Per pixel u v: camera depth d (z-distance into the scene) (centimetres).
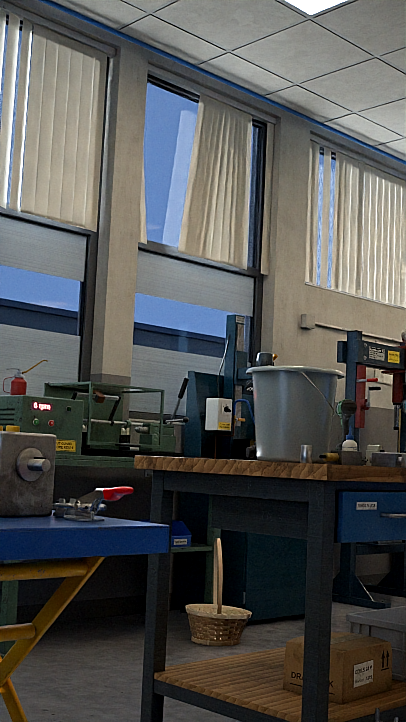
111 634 435.1
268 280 589.8
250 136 583.4
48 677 345.7
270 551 485.9
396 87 560.8
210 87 554.6
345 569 569.0
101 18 489.3
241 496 252.2
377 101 583.8
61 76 481.9
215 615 417.8
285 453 256.8
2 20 458.7
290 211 599.3
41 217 475.6
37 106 470.7
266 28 492.3
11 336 463.0
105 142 506.1
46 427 400.8
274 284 585.6
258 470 242.2
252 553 476.2
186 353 546.4
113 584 485.1
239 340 535.8
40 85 472.7
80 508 131.6
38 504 136.8
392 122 618.1
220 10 474.7
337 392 625.3
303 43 507.8
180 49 522.6
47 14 471.5
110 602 482.8
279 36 500.9
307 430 256.9
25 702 309.5
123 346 497.0
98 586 478.2
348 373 583.6
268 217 591.3
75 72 488.5
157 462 272.0
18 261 467.8
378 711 211.0
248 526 256.9
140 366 521.2
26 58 467.5
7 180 458.2
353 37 497.5
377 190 677.1
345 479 230.4
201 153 551.6
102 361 486.7
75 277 492.3
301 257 605.0
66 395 448.7
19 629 139.1
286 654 257.3
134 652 397.5
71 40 487.7
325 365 617.5
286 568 494.1
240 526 259.2
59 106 480.2
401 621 307.6
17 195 460.7
